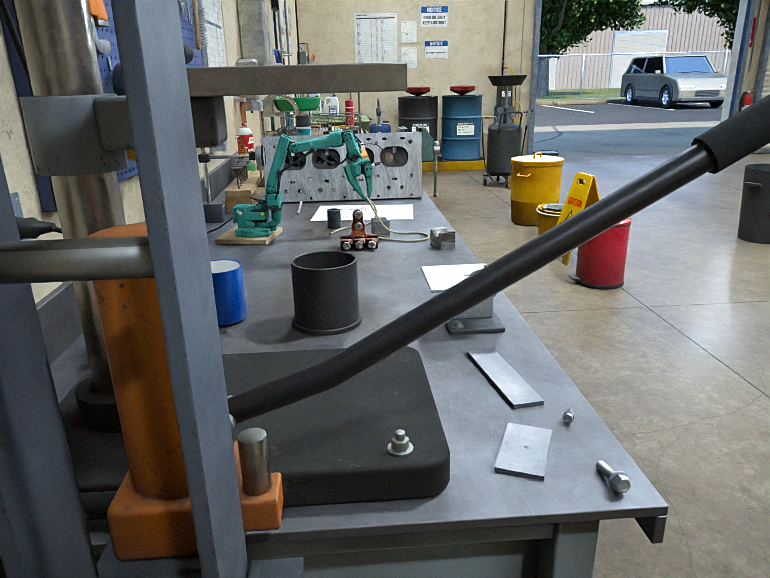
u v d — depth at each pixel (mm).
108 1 1213
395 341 455
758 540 1743
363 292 1156
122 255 318
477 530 610
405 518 564
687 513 1856
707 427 2296
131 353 418
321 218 1767
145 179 277
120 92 1162
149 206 281
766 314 3323
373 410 671
